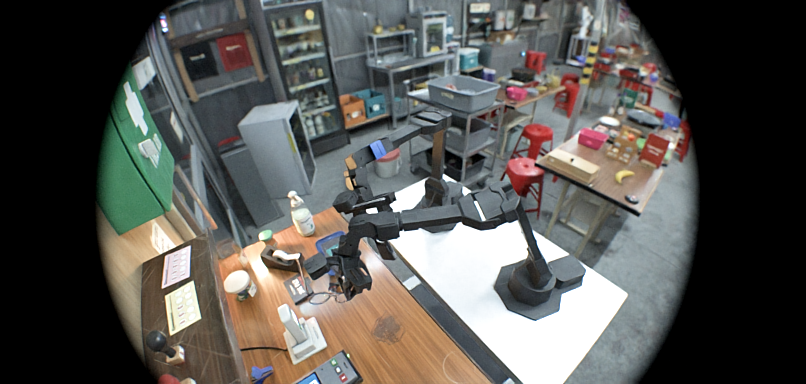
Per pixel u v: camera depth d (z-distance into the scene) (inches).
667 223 81.28
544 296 28.75
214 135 120.17
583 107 166.55
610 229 82.35
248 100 122.46
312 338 27.40
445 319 54.67
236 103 119.90
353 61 144.46
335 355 25.75
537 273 28.17
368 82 157.28
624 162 61.10
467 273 34.58
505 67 181.39
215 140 121.49
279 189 105.51
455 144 86.64
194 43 97.78
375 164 113.43
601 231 82.09
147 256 19.86
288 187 105.41
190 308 15.28
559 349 25.91
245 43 105.35
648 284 64.84
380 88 163.93
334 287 32.34
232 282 30.71
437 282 33.86
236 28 101.90
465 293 32.34
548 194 98.87
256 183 87.99
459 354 26.00
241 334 28.79
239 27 102.40
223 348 13.33
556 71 242.03
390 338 27.84
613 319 59.19
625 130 61.33
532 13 200.00
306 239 40.31
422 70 175.59
